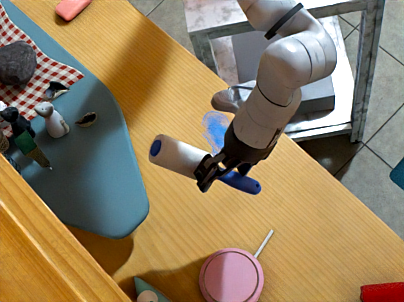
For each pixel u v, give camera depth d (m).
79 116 1.435
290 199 1.303
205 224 1.350
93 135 1.409
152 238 1.381
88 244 1.426
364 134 2.164
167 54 1.501
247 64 2.129
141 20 1.552
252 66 2.121
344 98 2.079
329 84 2.010
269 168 1.338
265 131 1.005
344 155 2.168
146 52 1.521
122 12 1.577
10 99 1.509
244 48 2.150
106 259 1.402
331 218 1.262
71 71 1.476
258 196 1.328
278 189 1.318
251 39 2.151
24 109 1.487
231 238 1.322
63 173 1.406
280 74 0.888
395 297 1.125
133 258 1.382
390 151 2.114
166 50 1.505
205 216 1.355
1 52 1.482
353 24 2.294
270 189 1.324
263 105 0.970
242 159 1.072
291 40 0.888
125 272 1.378
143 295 1.225
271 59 0.894
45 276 0.544
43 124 1.460
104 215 1.345
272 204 1.313
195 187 1.382
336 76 2.111
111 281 0.926
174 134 1.435
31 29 1.551
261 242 1.298
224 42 2.292
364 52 1.616
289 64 0.876
